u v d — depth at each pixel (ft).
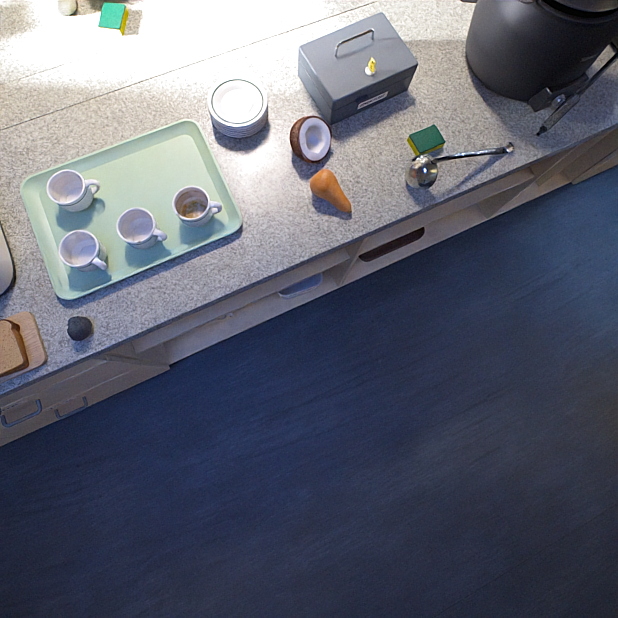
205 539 5.202
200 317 4.203
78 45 3.343
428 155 3.005
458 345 5.952
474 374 5.869
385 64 3.104
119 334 2.833
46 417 4.569
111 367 3.714
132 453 5.386
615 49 3.638
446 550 5.322
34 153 3.105
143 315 2.871
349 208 3.062
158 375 5.631
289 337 5.847
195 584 5.081
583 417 5.812
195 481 5.351
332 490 5.416
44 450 5.336
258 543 5.224
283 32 3.483
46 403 3.895
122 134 3.181
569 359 5.995
